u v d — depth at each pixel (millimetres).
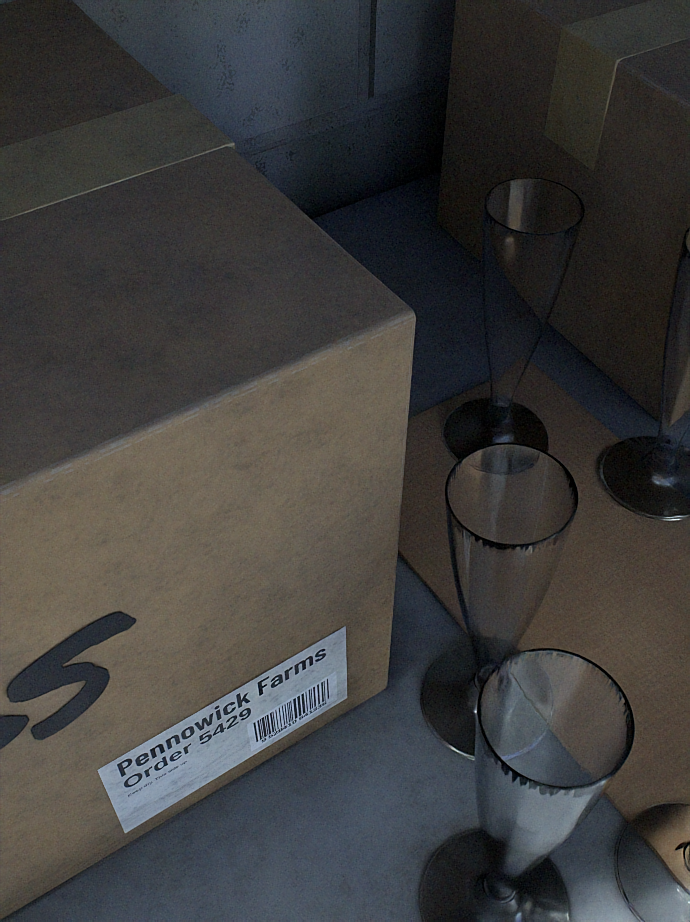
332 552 415
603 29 598
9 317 344
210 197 392
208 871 470
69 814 427
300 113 766
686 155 556
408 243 791
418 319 731
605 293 659
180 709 424
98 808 438
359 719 522
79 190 394
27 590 324
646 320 635
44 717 372
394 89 803
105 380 324
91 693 378
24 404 317
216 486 345
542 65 629
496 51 663
